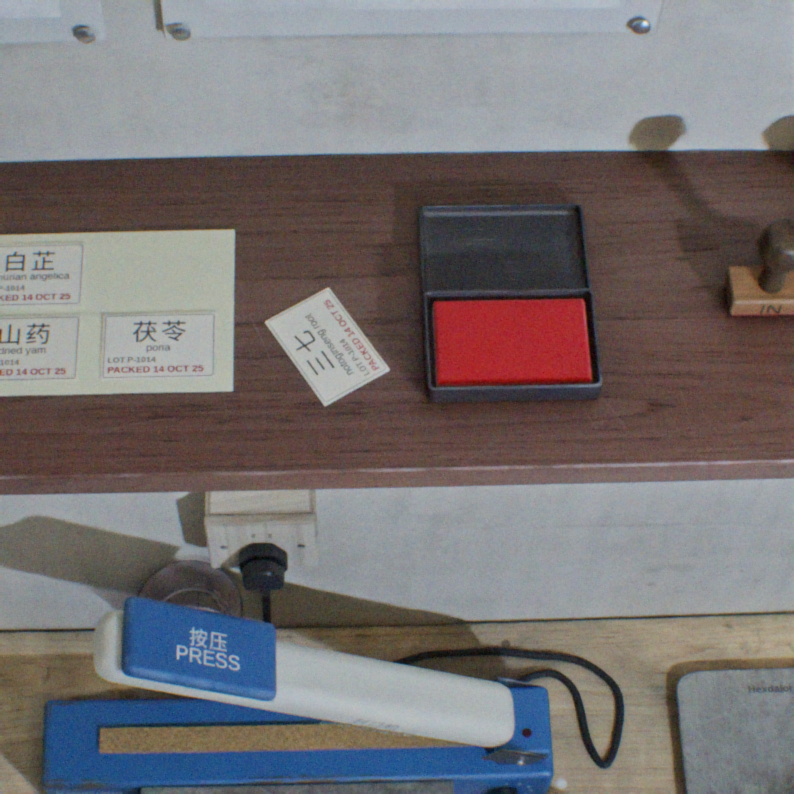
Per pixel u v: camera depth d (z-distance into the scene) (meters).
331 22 0.917
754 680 1.622
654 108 1.000
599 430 0.947
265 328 0.973
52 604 1.609
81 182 1.016
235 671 1.340
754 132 1.021
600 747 1.610
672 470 0.944
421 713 1.434
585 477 0.948
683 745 1.593
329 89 0.977
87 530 1.471
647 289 0.988
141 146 1.016
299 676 1.384
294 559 1.449
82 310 0.974
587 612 1.664
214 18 0.911
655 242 1.003
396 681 1.432
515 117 1.004
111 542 1.493
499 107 0.995
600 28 0.927
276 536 1.409
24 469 0.931
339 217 1.007
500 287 0.984
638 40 0.947
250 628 1.363
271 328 0.972
